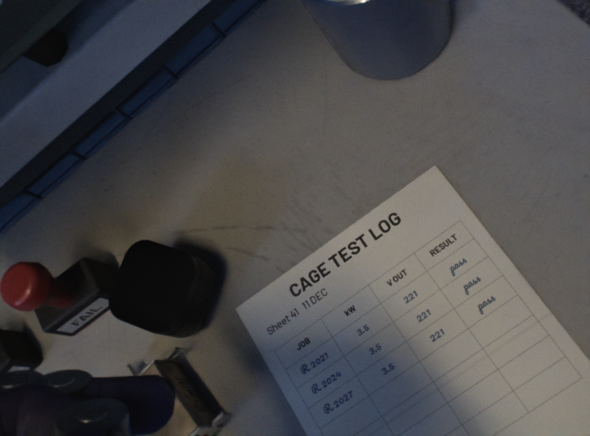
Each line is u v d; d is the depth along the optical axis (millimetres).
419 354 381
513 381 362
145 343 441
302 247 422
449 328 379
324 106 442
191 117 474
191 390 409
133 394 223
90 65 388
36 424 207
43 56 365
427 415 372
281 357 407
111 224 473
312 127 441
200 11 449
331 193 425
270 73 462
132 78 460
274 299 418
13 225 501
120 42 388
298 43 461
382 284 398
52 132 410
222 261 438
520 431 354
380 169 418
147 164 476
